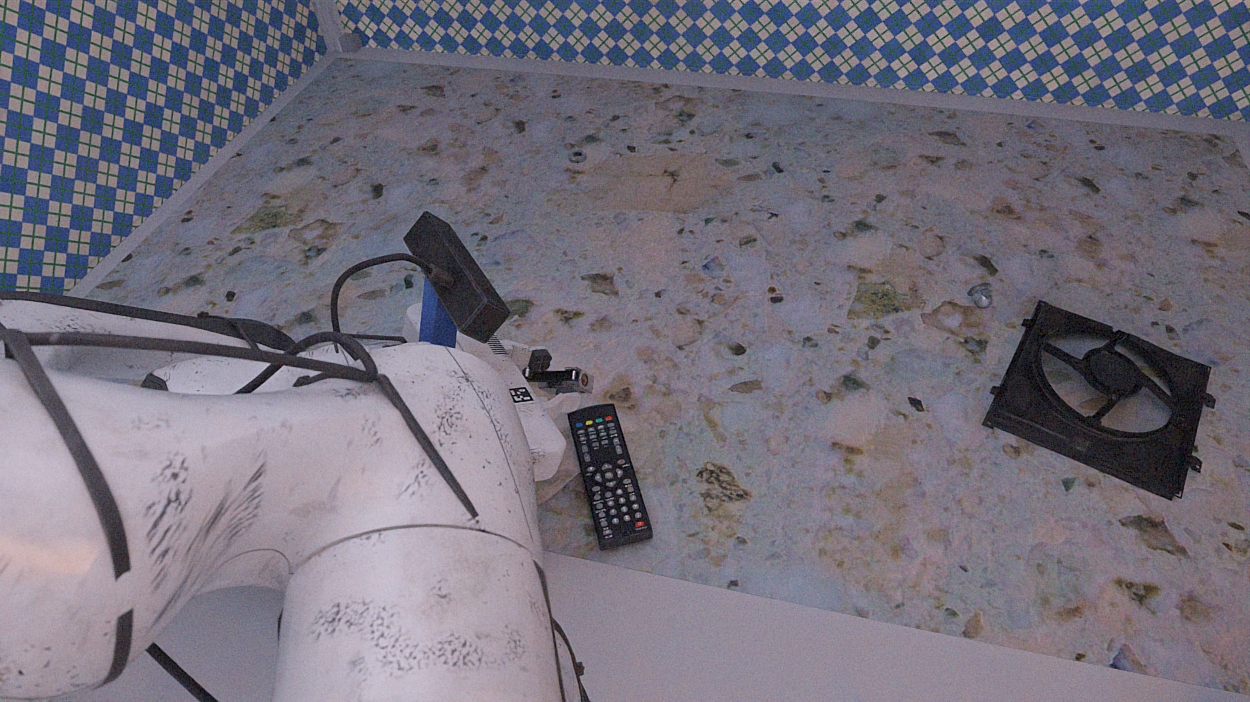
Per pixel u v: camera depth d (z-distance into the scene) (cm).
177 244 106.3
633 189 110.2
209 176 117.8
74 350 49.0
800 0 120.2
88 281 101.9
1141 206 102.8
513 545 31.7
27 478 22.3
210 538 26.8
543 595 32.3
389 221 107.6
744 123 120.9
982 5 114.0
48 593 22.1
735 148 116.2
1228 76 112.3
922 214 103.5
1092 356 80.7
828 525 72.4
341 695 25.6
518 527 32.8
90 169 101.1
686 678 63.5
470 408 35.1
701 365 86.8
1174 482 73.0
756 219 104.3
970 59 120.2
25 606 21.9
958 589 67.5
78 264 101.6
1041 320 86.8
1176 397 78.2
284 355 30.1
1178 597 66.0
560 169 114.4
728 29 126.4
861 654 64.2
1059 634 64.3
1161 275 93.5
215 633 67.7
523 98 129.3
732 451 78.6
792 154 114.5
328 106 130.6
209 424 27.0
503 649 28.0
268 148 122.3
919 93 125.2
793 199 107.0
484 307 51.7
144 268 103.0
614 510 72.0
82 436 23.8
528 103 128.1
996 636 64.5
